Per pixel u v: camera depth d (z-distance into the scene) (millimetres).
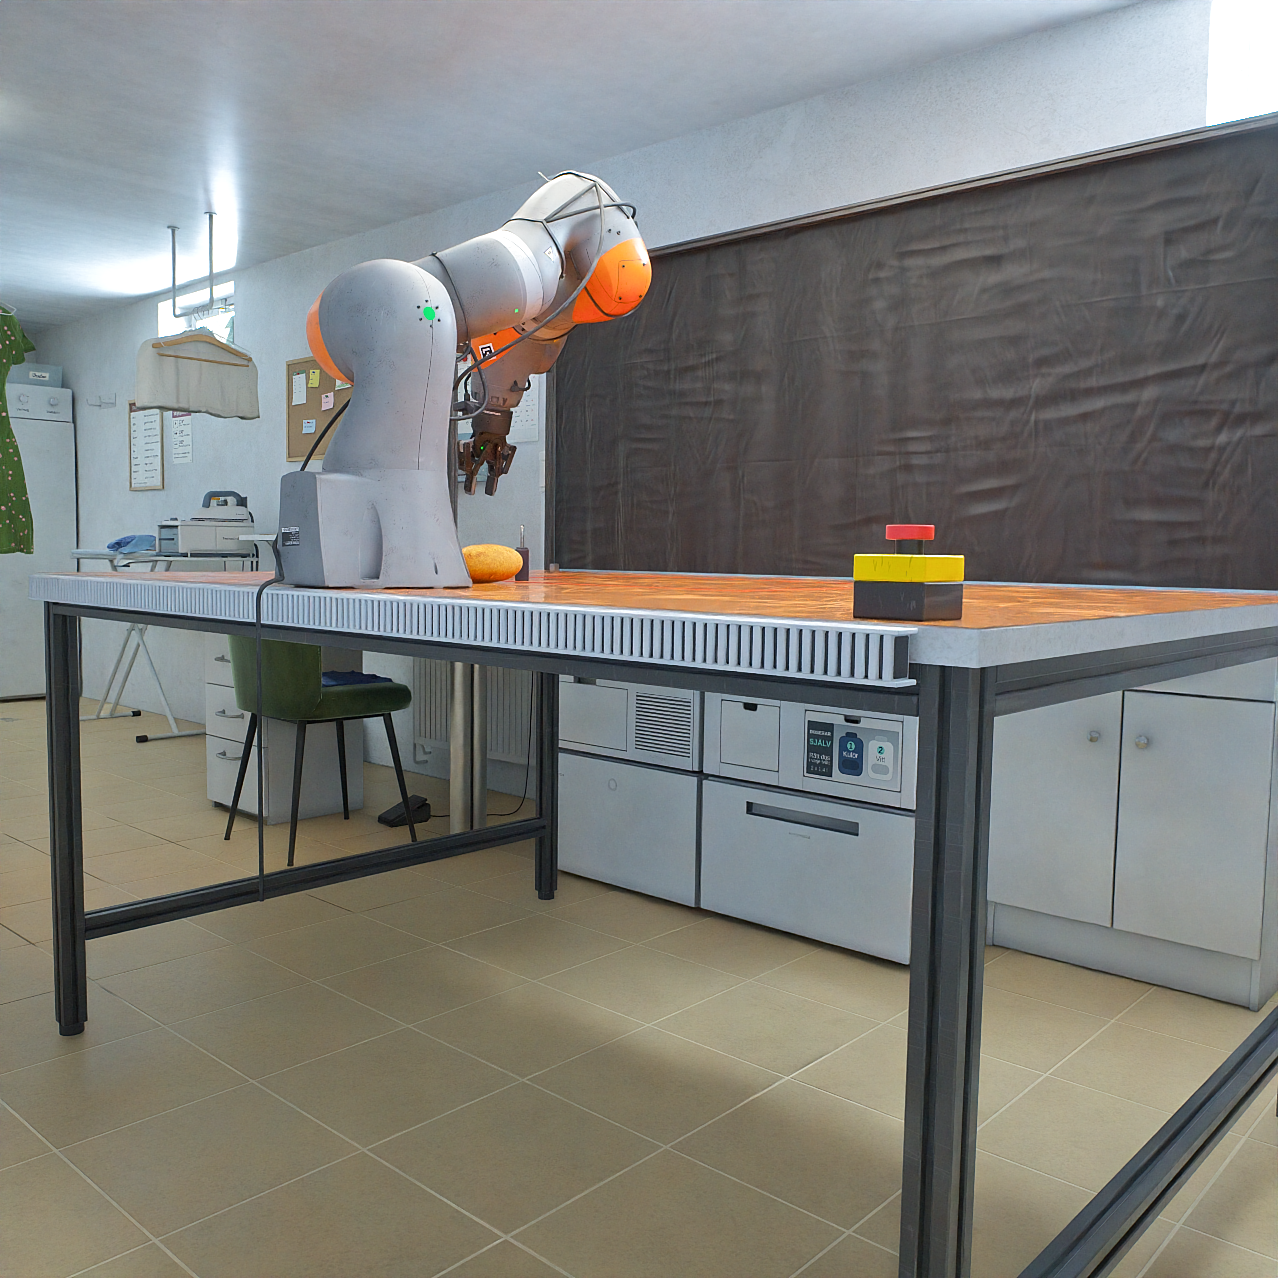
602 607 1132
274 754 3854
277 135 3722
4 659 6659
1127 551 2066
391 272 1507
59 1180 1678
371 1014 2305
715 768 2911
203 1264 1488
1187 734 2421
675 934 2817
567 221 1742
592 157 3900
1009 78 2956
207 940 2720
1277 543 1895
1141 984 2520
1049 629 959
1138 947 2531
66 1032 2175
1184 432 1990
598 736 3184
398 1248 1531
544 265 1687
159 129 3675
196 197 4396
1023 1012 2359
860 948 2649
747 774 2844
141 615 1852
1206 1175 1736
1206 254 1952
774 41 2988
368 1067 2068
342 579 1494
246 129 3670
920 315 2319
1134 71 2748
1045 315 2139
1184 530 1999
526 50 3064
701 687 1064
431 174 4099
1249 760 2342
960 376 2260
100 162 3998
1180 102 2683
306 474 1495
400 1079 2024
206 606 1620
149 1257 1499
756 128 3493
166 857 3438
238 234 4917
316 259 5108
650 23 2896
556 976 2528
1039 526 2165
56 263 5452
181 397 4648
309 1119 1875
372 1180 1696
